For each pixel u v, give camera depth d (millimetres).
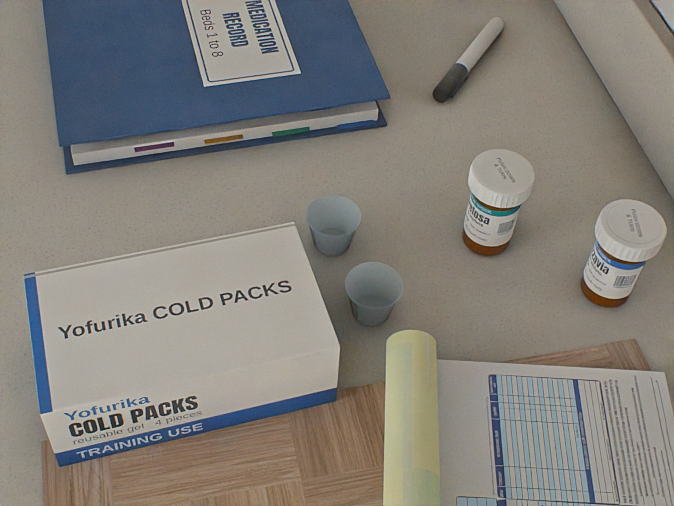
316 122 877
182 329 653
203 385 635
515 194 736
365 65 893
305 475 664
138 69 875
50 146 859
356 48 908
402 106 914
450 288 778
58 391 617
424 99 922
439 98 915
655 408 698
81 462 663
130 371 629
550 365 731
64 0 934
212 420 671
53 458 664
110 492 650
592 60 961
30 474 659
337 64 892
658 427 688
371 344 740
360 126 890
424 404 650
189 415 657
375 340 742
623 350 743
